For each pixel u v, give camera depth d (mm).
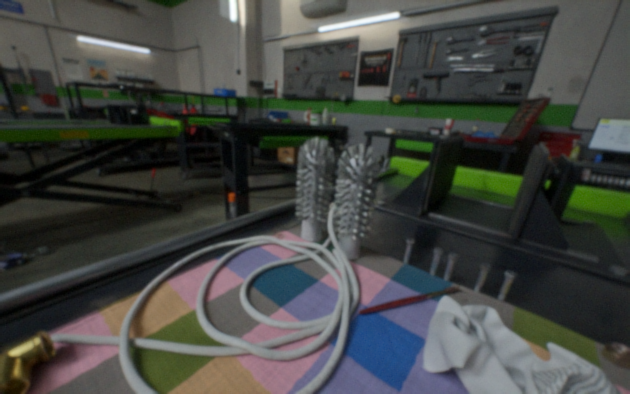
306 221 431
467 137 2441
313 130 1821
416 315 290
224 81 6022
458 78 3026
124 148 2115
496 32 2714
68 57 5579
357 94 3927
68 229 2079
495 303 316
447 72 3044
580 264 408
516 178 772
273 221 513
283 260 367
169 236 2061
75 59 5669
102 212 2425
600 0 2241
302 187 406
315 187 406
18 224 2112
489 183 818
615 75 2276
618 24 2201
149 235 2059
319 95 4352
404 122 3570
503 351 238
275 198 3076
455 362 187
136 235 2047
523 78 2662
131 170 3938
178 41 6927
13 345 230
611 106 2332
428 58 3178
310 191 409
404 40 3258
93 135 1868
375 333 263
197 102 7036
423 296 311
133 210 2490
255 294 308
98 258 1724
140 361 221
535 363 216
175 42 7041
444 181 632
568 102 2510
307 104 4595
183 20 6532
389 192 751
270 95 5050
